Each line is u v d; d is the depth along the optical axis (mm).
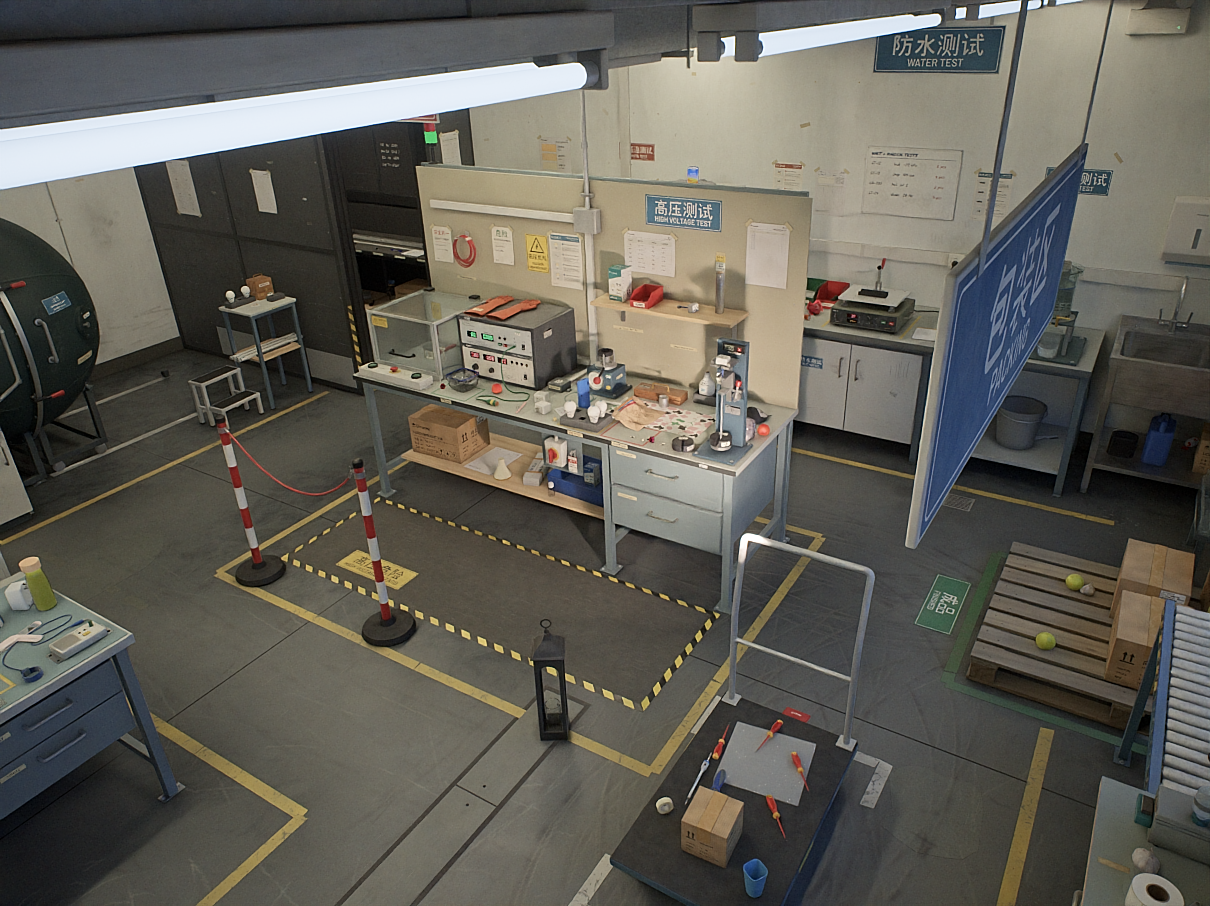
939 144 5263
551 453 4360
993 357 723
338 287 6351
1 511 5048
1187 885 1994
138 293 7375
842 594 4291
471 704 3709
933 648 3917
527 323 4576
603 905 2864
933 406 573
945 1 2137
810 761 3115
